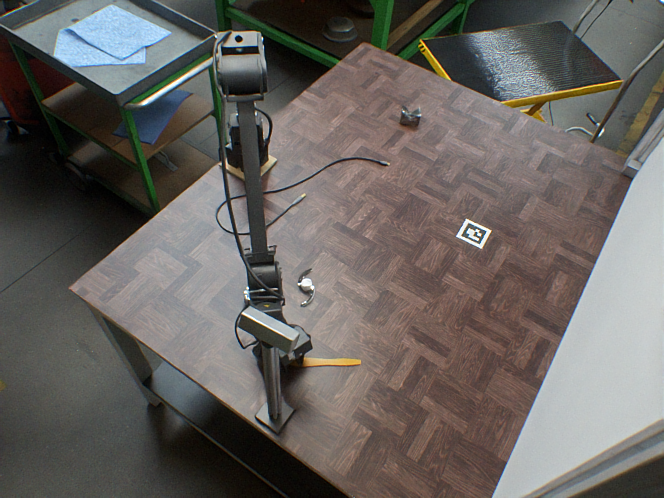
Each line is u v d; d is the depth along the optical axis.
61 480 1.675
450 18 3.115
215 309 1.221
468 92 1.782
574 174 1.582
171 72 1.735
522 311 1.281
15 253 2.162
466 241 1.397
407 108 1.707
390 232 1.396
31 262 2.143
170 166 2.283
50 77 2.160
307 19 2.965
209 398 1.629
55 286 2.086
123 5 1.963
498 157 1.601
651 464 0.395
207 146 2.614
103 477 1.689
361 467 1.038
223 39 0.994
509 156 1.608
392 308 1.258
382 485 1.021
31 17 1.862
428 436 1.084
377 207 1.445
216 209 1.398
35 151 2.507
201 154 2.344
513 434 1.099
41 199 2.339
